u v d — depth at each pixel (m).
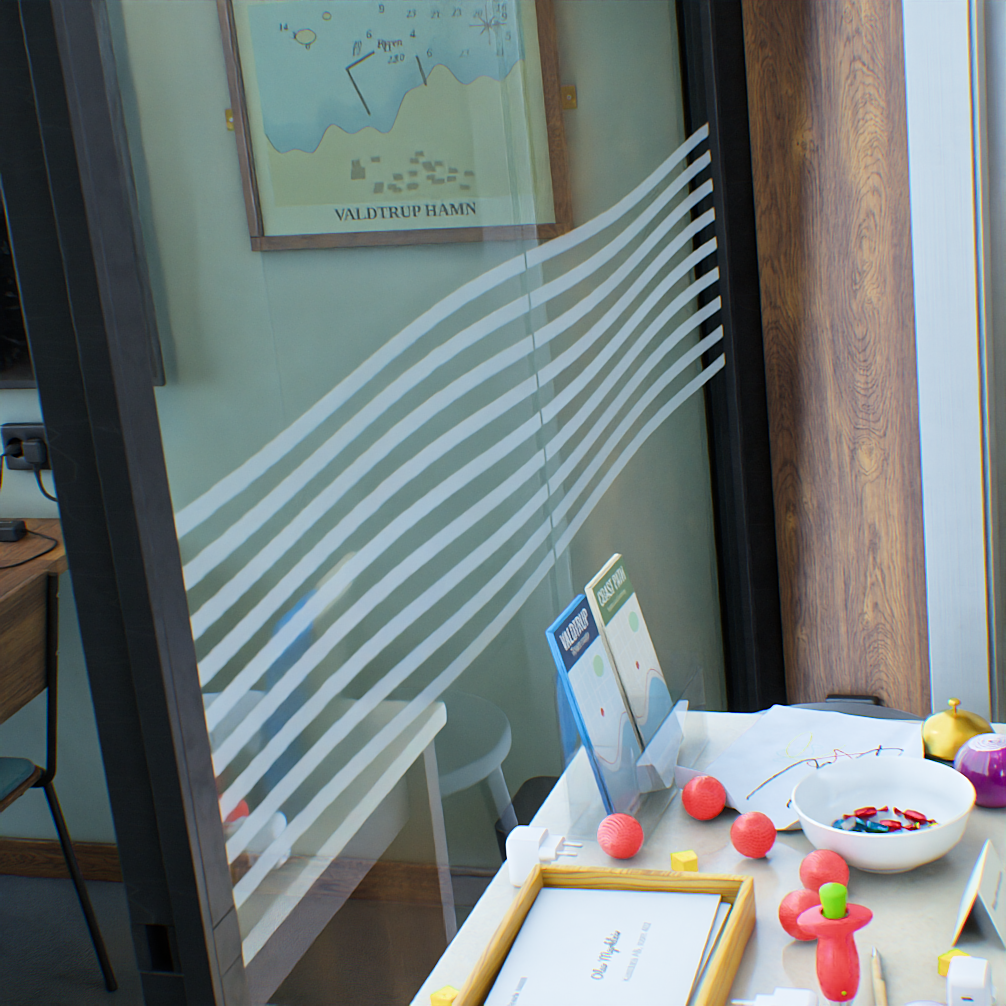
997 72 3.080
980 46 3.019
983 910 1.774
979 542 3.203
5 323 3.587
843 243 3.136
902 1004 1.647
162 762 1.478
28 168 1.372
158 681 1.457
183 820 1.489
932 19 2.977
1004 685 3.383
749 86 3.105
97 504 1.440
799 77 3.077
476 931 1.828
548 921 1.784
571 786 2.090
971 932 1.741
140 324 1.422
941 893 1.808
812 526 3.297
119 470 1.411
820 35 3.048
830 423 3.233
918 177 3.055
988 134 3.112
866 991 1.670
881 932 1.756
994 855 1.773
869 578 3.295
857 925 1.601
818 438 3.247
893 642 3.316
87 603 1.469
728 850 1.924
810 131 3.098
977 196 3.050
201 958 1.524
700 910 1.775
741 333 3.249
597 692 1.987
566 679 1.938
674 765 2.112
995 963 1.691
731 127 3.150
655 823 1.992
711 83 3.092
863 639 3.331
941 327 3.115
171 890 1.513
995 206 3.143
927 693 3.326
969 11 2.972
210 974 1.526
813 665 3.374
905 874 1.847
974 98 3.007
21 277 1.401
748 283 3.220
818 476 3.267
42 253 1.389
